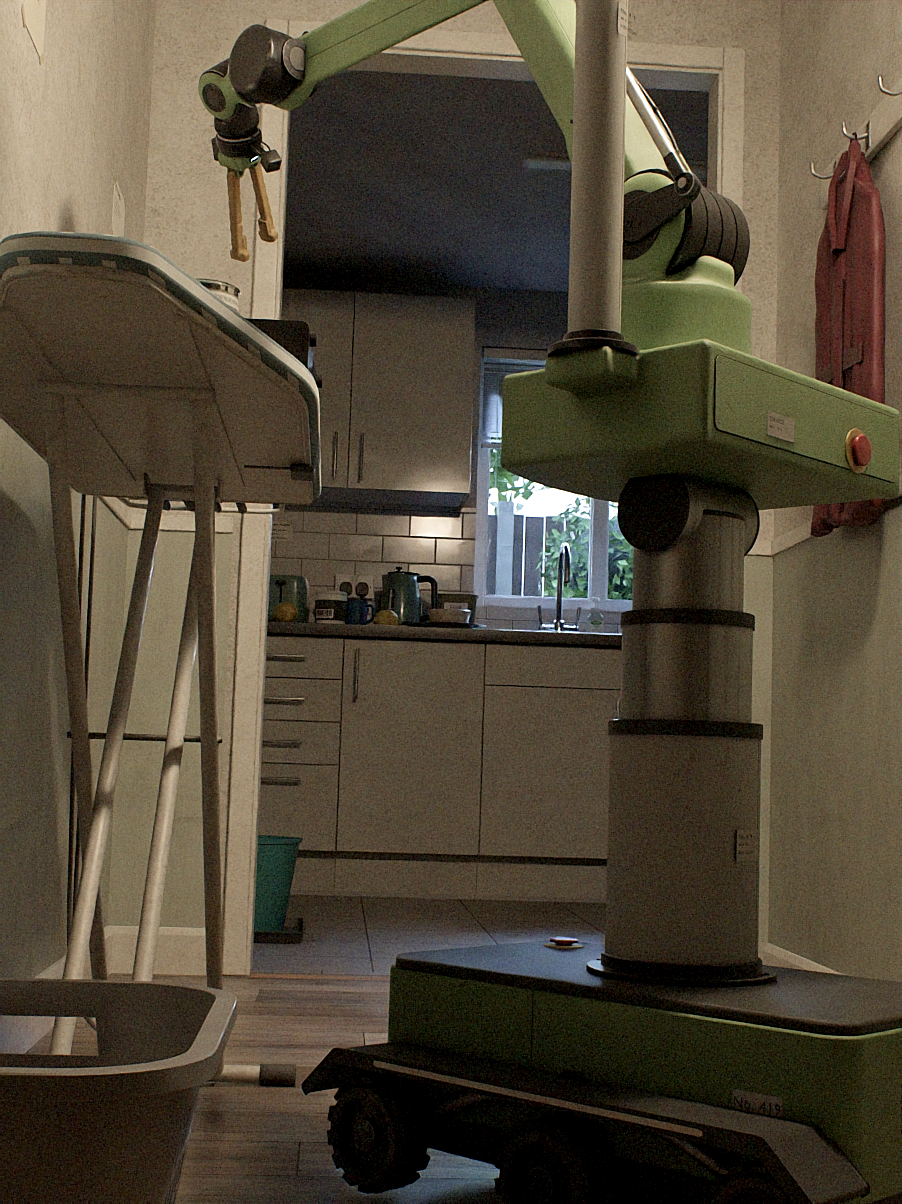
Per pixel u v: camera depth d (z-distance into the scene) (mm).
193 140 3568
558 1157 1521
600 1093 1514
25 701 2417
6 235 2162
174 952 3383
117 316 1424
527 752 5513
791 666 3390
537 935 4399
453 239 5698
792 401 1640
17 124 2203
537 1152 1550
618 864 1691
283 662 5484
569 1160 1511
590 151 1599
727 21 3682
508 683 5531
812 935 3167
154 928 1706
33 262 1299
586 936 4415
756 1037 1459
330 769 5461
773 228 3643
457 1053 1698
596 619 6153
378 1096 1689
